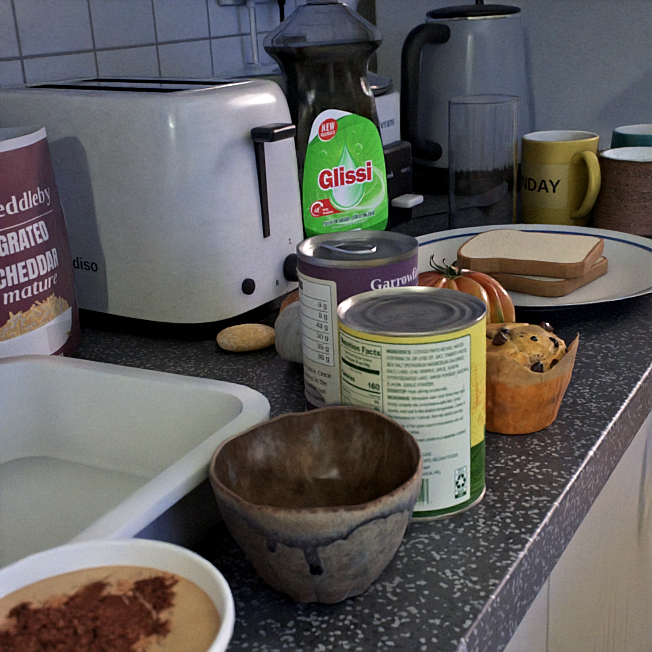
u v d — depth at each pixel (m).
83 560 0.330
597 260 0.862
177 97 0.717
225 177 0.738
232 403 0.513
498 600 0.440
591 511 0.749
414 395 0.475
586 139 1.023
